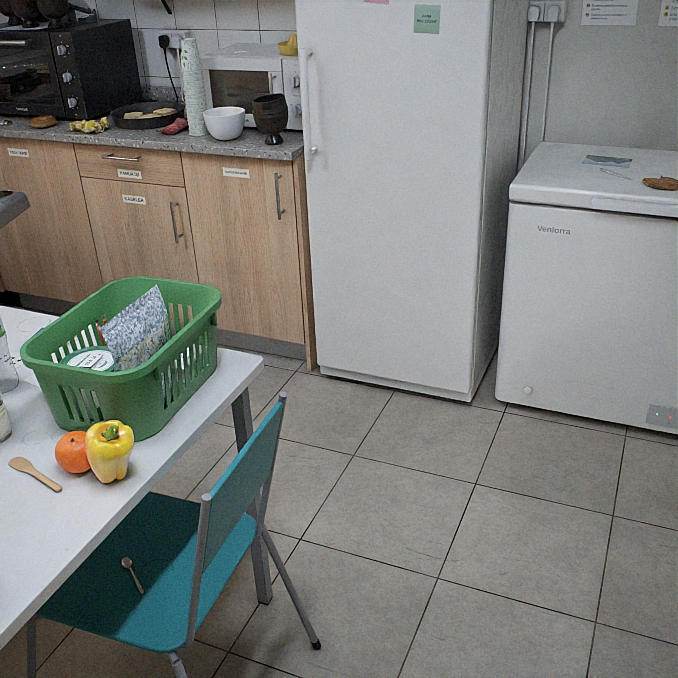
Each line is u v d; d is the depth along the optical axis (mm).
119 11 3259
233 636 1941
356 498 2379
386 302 2659
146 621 1436
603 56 2612
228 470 1251
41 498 1301
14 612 1087
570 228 2339
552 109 2762
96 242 3169
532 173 2427
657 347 2410
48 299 3560
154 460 1381
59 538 1215
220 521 1290
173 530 1647
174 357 1450
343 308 2743
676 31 2490
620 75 2619
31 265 3392
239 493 1347
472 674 1817
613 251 2320
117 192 2996
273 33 3034
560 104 2743
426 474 2466
